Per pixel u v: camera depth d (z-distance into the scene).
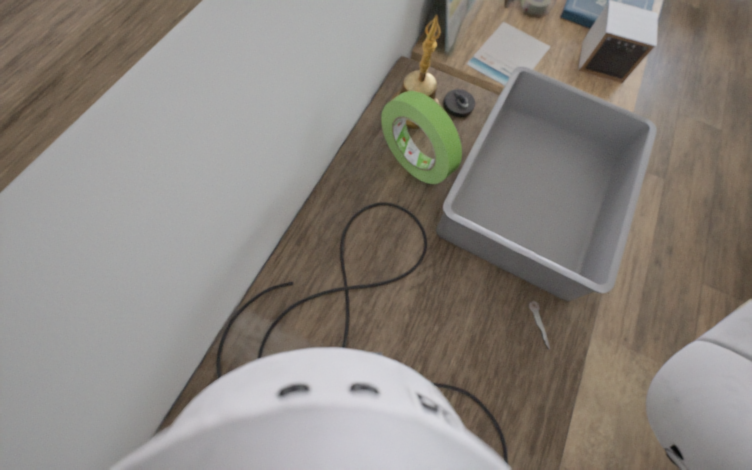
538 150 0.582
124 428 0.347
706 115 1.716
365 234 0.512
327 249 0.500
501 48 0.723
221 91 0.264
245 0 0.246
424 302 0.480
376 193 0.538
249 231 0.408
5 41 0.156
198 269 0.343
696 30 1.942
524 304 0.488
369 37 0.482
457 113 0.592
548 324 0.479
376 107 0.599
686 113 1.713
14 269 0.182
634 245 1.432
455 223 0.461
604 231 0.496
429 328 0.468
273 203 0.434
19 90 0.150
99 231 0.220
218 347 0.440
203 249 0.336
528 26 0.754
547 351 0.466
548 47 0.732
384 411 0.050
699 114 1.715
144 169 0.231
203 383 0.428
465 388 0.443
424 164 0.526
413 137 0.580
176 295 0.328
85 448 0.304
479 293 0.490
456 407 0.435
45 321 0.213
